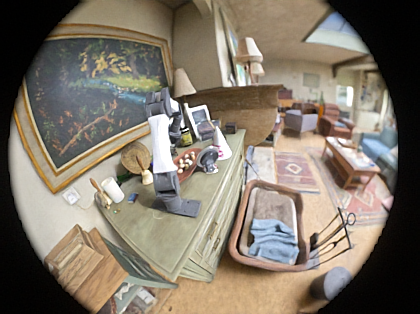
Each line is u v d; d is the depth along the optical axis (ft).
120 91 2.027
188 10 2.450
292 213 2.662
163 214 1.242
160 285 1.491
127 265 1.382
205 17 2.302
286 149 7.577
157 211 1.290
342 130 5.737
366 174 2.151
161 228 1.070
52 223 0.804
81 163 1.442
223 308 1.373
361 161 2.473
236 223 2.627
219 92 3.227
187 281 2.195
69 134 1.226
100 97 1.654
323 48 4.621
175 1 2.146
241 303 1.414
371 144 3.010
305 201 3.671
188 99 3.821
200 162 1.747
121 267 0.958
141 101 2.590
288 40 5.281
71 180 1.219
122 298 0.795
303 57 8.211
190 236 0.963
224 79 3.005
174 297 1.730
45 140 0.832
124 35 1.590
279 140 9.055
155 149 1.167
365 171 2.103
